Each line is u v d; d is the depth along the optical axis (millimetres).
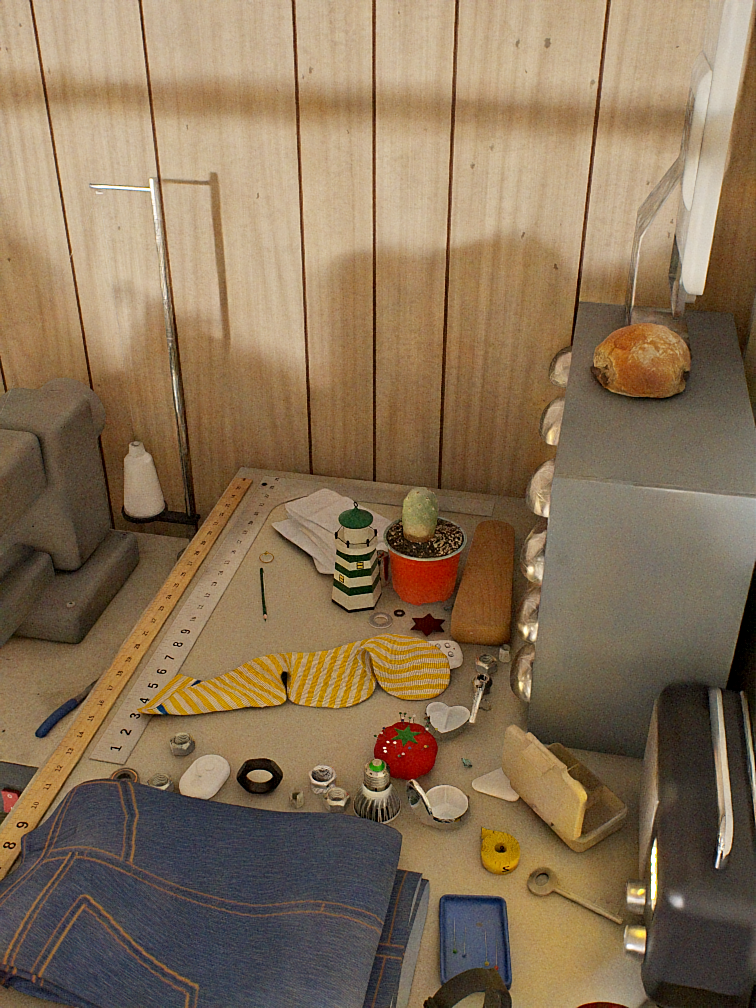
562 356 1281
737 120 1252
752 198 1294
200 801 1007
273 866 942
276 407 1594
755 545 945
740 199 1297
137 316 1563
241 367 1571
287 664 1185
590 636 1036
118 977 845
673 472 960
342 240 1434
